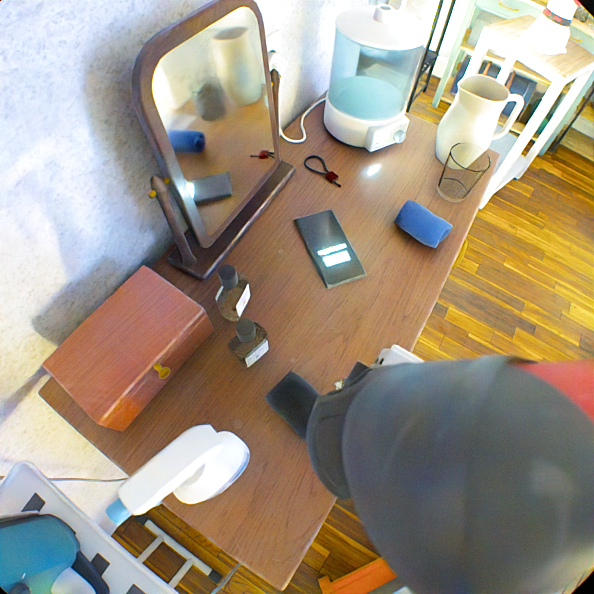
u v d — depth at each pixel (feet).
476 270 5.343
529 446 0.302
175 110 1.257
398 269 1.952
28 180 1.174
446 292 5.150
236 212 1.930
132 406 1.457
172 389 1.622
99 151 1.383
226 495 1.422
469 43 6.046
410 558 0.319
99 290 1.799
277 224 2.082
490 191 5.487
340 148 2.401
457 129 2.073
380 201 2.182
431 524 0.301
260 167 1.947
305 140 2.431
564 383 0.371
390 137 2.301
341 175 2.279
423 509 0.312
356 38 1.782
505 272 5.338
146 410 1.575
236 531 1.359
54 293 1.539
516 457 0.297
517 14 5.047
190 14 1.141
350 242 2.031
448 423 0.338
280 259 1.968
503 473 0.292
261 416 1.576
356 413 0.527
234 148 1.670
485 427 0.322
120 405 1.365
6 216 1.163
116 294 1.553
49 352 1.679
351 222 2.100
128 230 1.773
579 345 4.784
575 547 0.270
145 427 1.540
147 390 1.496
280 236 2.042
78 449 2.334
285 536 1.354
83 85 1.169
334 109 2.245
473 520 0.284
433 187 2.251
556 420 0.317
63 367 1.392
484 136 2.051
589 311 5.048
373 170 2.308
